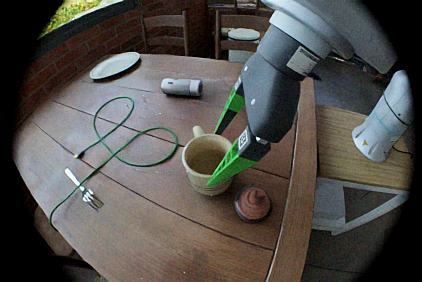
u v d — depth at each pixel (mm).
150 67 696
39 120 528
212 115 465
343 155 442
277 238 259
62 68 715
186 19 822
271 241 257
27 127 509
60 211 291
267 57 136
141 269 231
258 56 171
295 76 136
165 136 424
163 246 259
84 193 308
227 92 534
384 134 362
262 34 1835
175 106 500
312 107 473
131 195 323
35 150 417
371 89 1855
